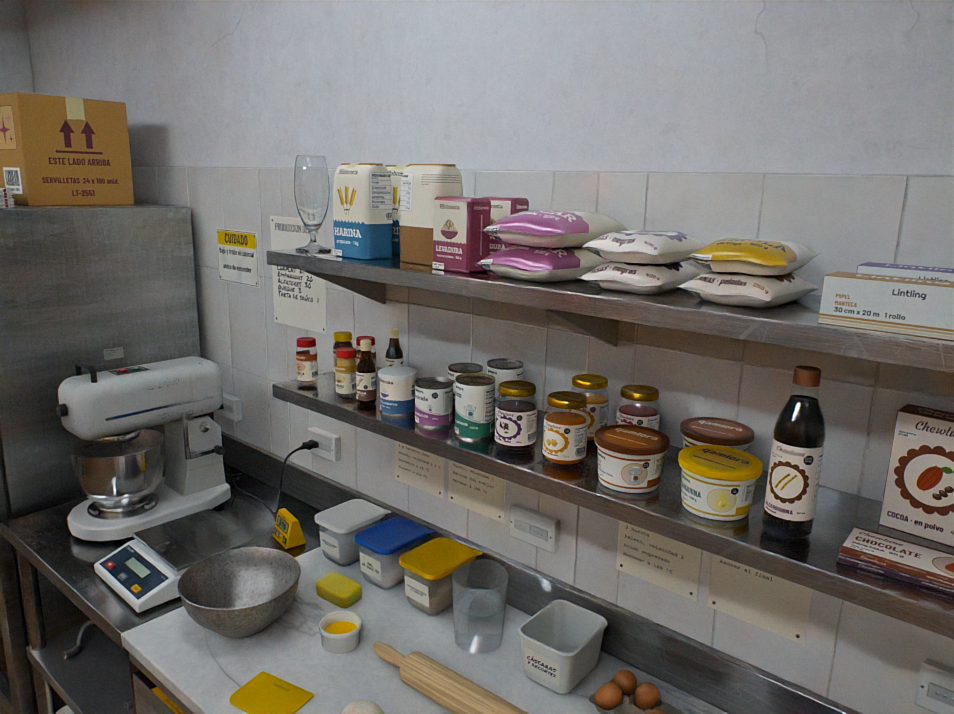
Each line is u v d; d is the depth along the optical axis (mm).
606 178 1318
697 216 1218
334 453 1965
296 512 2041
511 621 1559
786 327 878
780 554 932
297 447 2120
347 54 1717
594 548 1472
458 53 1499
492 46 1440
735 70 1143
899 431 986
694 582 1331
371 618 1557
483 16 1442
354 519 1762
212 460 2056
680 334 1272
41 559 1762
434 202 1291
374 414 1447
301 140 1882
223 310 2266
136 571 1639
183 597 1425
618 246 1066
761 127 1131
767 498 979
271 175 1987
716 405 1250
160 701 1421
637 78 1252
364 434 1903
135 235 2123
